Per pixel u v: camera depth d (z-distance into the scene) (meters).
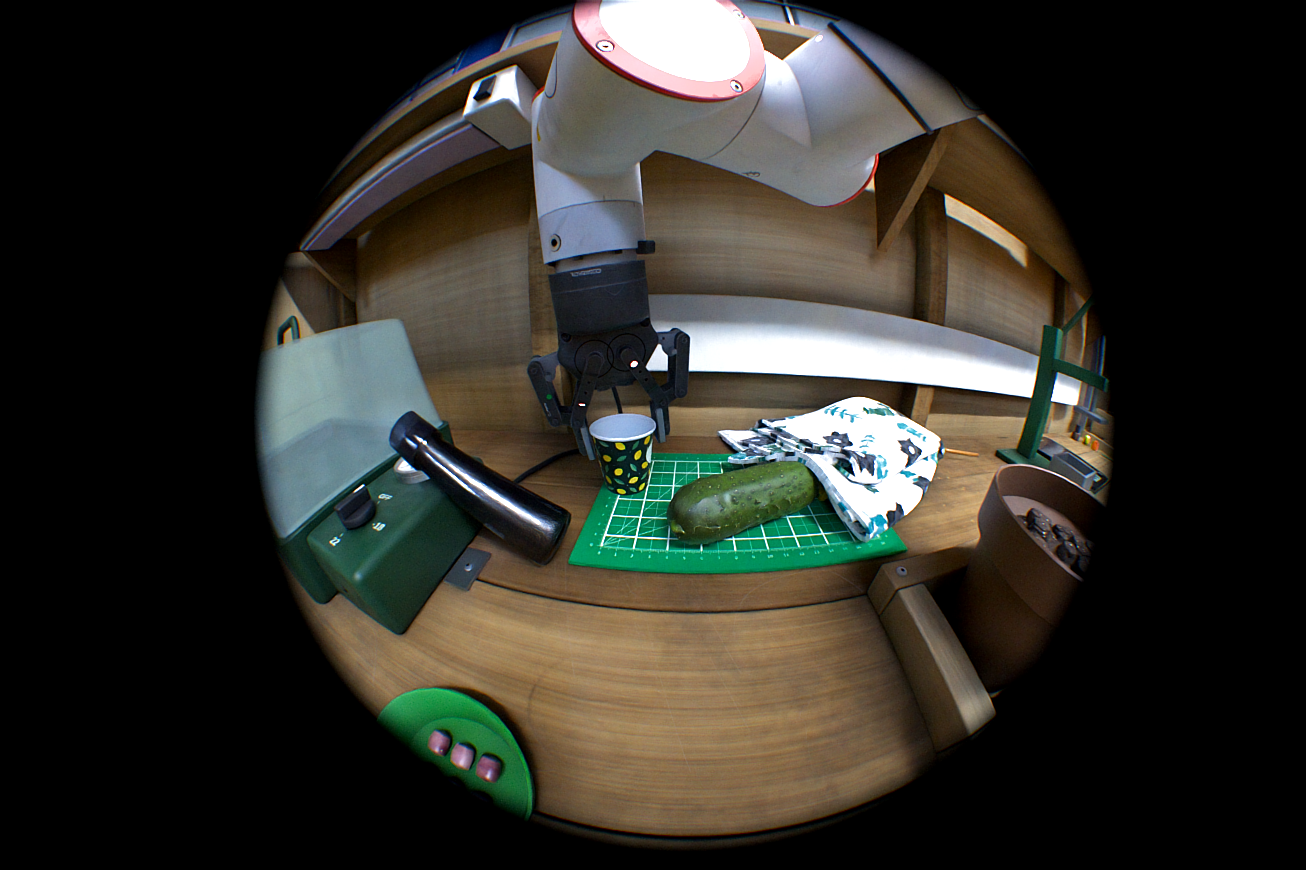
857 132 0.082
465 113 0.114
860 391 0.433
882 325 0.351
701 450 0.375
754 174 0.128
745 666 0.124
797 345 0.368
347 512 0.105
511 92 0.115
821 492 0.257
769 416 0.452
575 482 0.299
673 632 0.147
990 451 0.340
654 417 0.279
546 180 0.139
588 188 0.143
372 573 0.091
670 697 0.107
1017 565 0.060
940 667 0.075
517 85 0.116
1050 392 0.232
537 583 0.172
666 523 0.238
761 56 0.056
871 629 0.132
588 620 0.150
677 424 0.460
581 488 0.289
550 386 0.231
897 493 0.227
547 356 0.221
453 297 0.386
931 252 0.308
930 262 0.315
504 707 0.086
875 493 0.224
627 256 0.187
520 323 0.406
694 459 0.344
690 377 0.434
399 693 0.063
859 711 0.085
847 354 0.369
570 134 0.091
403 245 0.340
